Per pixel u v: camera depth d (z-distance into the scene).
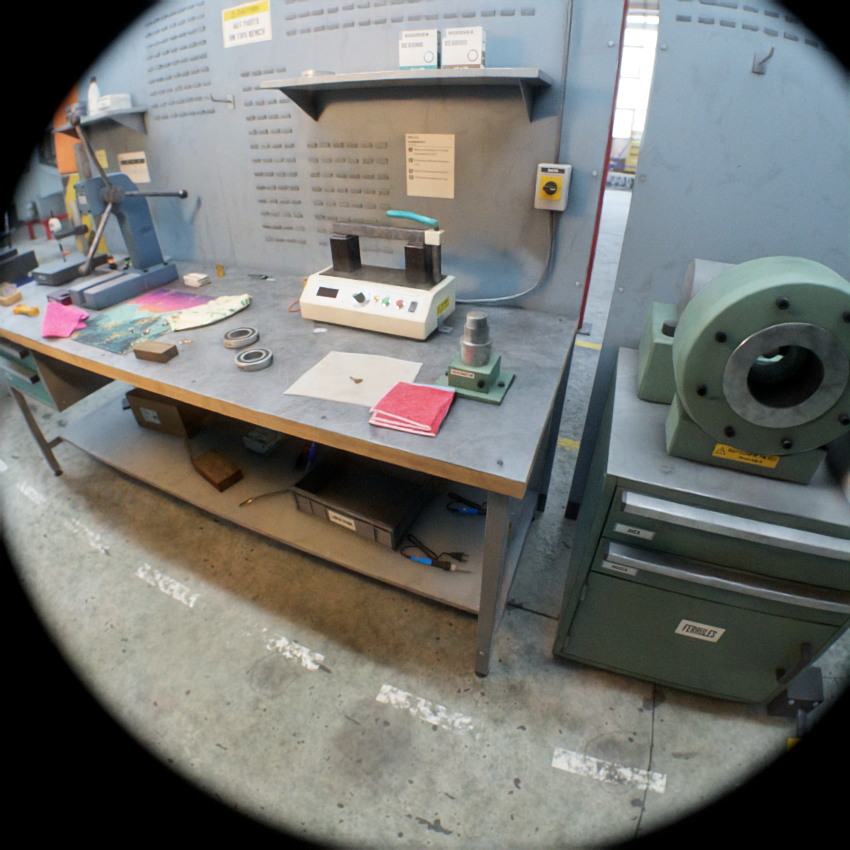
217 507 1.448
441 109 1.102
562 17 0.906
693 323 0.701
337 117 1.202
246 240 1.541
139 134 1.462
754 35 0.790
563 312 1.274
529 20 0.931
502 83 0.991
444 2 0.964
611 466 0.798
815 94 0.802
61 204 6.054
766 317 0.632
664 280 1.132
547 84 0.963
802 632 0.819
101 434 1.749
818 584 0.745
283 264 1.538
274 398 0.856
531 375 0.962
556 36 0.931
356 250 1.188
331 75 0.976
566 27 0.897
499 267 1.271
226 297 1.331
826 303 0.590
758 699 0.986
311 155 1.289
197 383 0.896
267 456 1.689
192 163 1.450
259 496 1.481
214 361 0.980
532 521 1.670
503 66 1.002
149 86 1.343
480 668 1.139
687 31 0.837
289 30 1.105
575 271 1.202
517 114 1.050
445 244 1.292
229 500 1.480
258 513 1.438
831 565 0.714
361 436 0.761
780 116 0.855
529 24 0.935
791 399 0.697
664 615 0.928
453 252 1.297
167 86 1.322
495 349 1.068
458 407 0.847
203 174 1.458
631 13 13.926
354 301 1.115
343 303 1.121
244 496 1.501
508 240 1.222
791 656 0.866
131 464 1.603
